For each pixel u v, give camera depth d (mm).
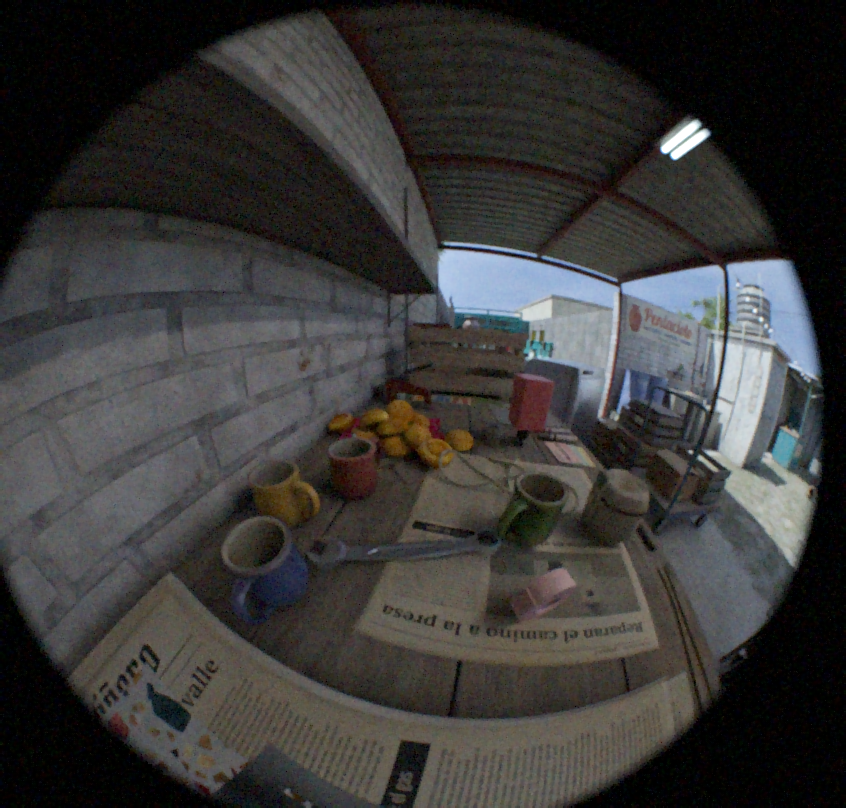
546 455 500
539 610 162
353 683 119
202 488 269
